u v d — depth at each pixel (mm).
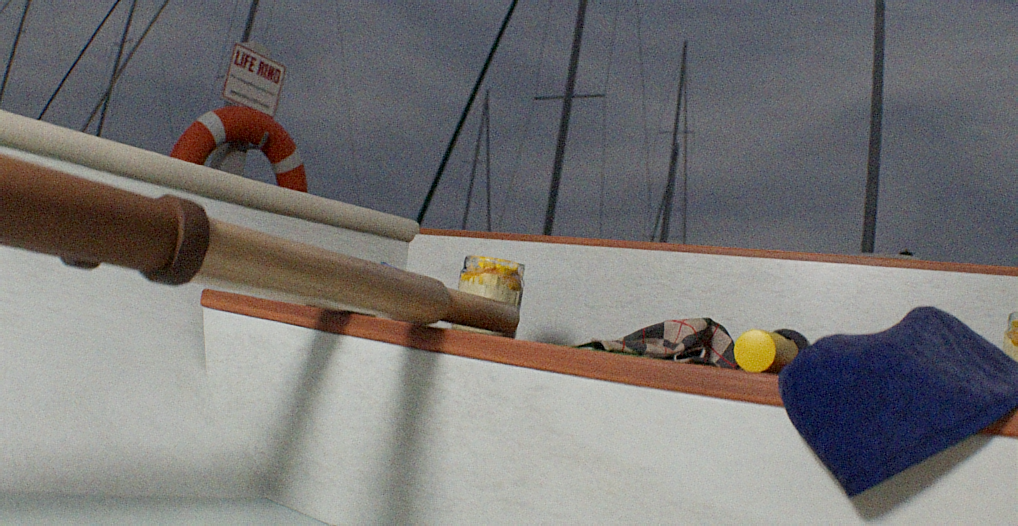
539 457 587
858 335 542
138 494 612
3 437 574
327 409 712
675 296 917
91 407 677
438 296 647
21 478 546
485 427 618
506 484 597
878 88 6479
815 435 458
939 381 442
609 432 561
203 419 766
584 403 577
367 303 578
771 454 497
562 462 576
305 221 1016
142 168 825
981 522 418
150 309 814
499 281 810
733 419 516
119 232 387
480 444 617
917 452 426
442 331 659
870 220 6321
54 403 649
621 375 566
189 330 843
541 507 578
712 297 892
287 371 750
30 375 651
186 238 420
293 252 506
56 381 668
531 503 583
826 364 471
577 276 991
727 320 878
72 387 677
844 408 455
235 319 808
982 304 732
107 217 380
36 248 362
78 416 656
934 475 439
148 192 841
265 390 762
